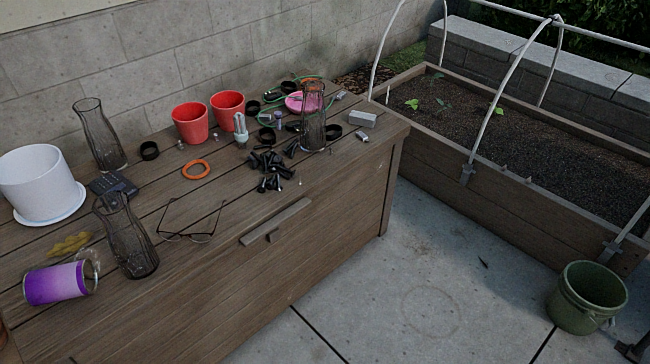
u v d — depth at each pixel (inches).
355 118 51.52
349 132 51.11
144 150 48.02
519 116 73.86
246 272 44.52
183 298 39.17
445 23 78.09
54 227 39.25
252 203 41.80
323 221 50.82
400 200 72.68
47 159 41.05
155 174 44.94
